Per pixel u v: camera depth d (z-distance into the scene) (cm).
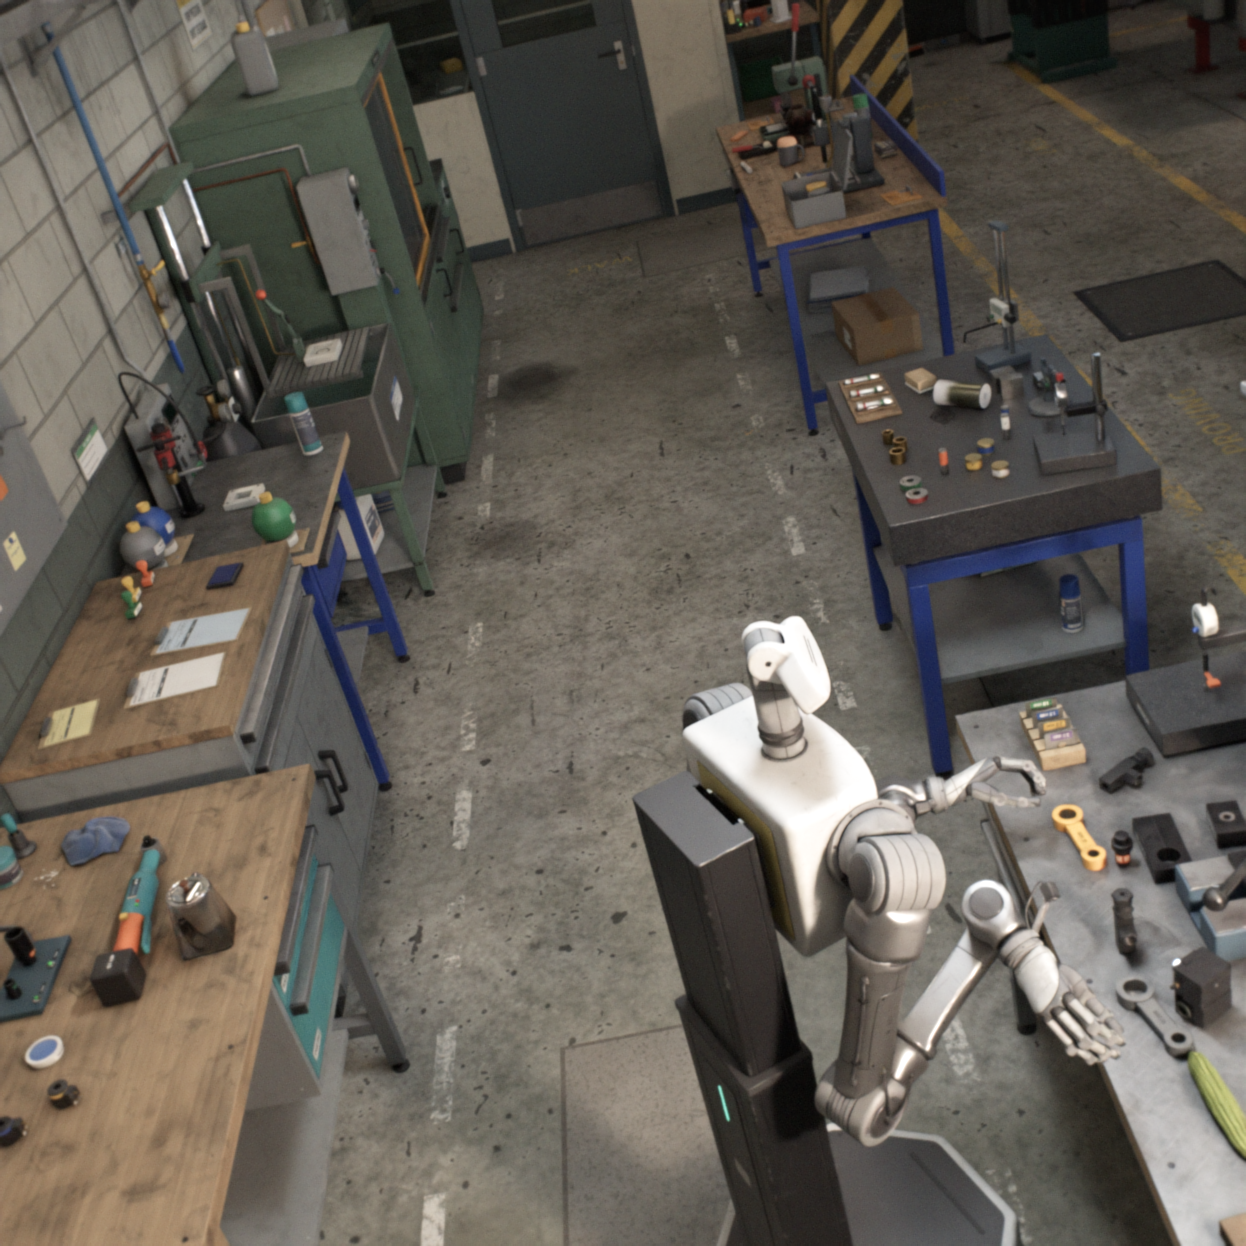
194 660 367.0
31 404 403.2
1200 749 273.9
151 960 280.8
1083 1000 209.9
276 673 382.1
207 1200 228.9
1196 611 270.3
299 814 311.3
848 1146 288.9
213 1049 256.8
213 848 307.2
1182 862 246.6
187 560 436.0
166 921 289.9
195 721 342.5
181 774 344.8
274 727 364.0
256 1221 314.4
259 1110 341.1
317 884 321.7
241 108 578.9
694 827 210.5
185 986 272.4
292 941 291.6
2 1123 248.1
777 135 689.8
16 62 443.4
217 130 575.9
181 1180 233.4
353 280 588.5
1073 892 250.3
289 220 594.8
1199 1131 206.8
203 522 457.2
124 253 499.7
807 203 571.1
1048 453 374.5
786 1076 226.0
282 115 574.3
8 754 348.0
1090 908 246.4
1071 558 439.3
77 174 472.8
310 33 721.2
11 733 353.6
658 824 212.8
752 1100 224.6
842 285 691.3
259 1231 312.0
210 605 391.7
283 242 599.1
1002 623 418.4
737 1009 217.7
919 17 1184.6
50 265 436.1
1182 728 271.1
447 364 647.6
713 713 234.1
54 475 408.0
